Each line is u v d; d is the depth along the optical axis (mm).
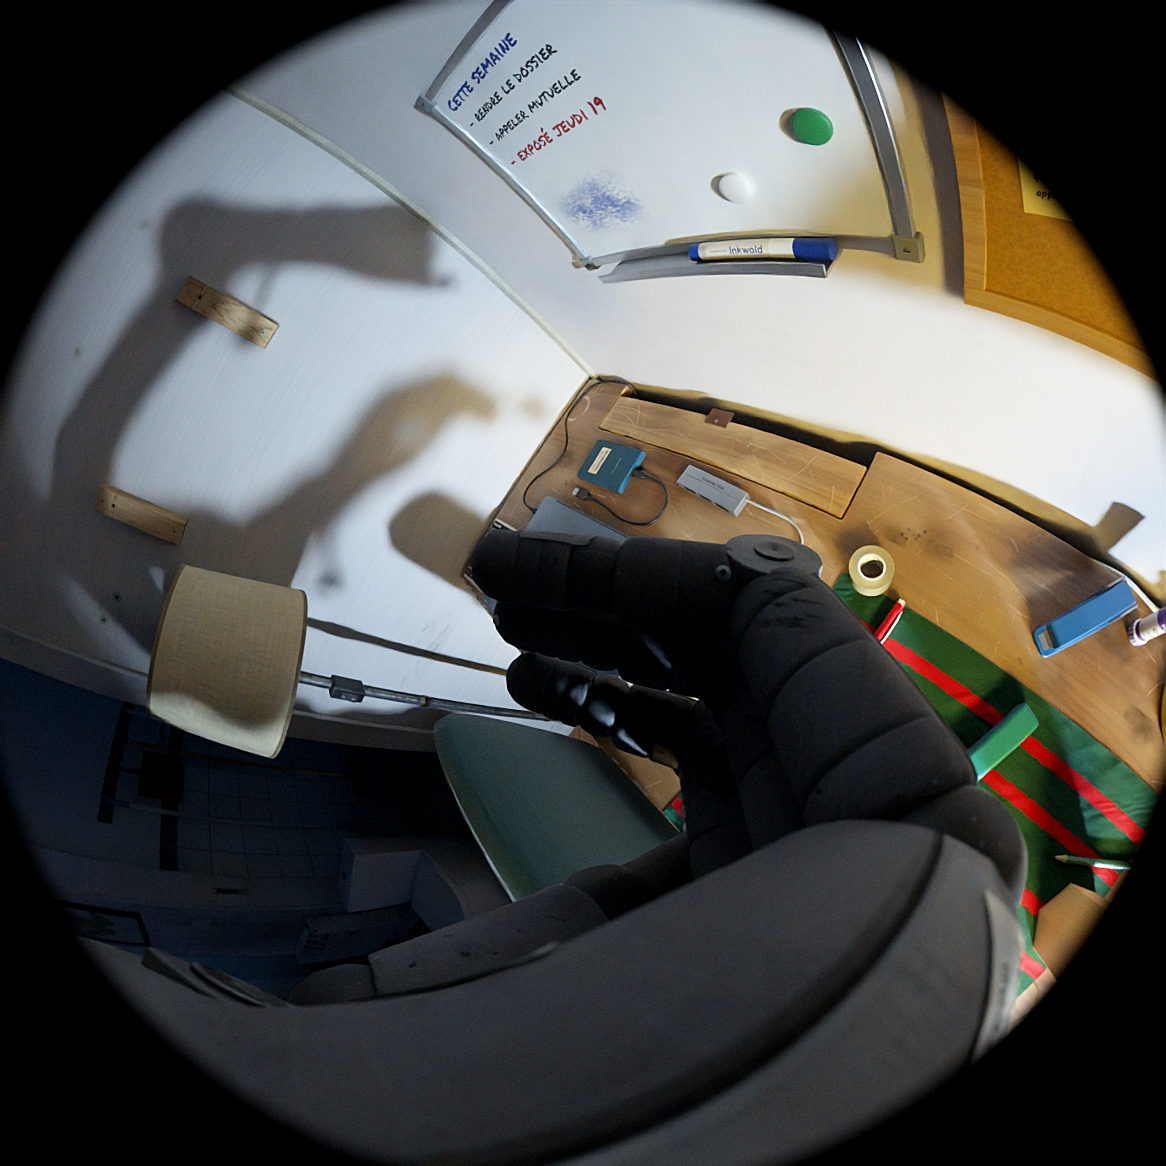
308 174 298
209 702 347
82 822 557
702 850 61
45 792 478
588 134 198
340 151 290
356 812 1672
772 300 305
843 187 141
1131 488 116
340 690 567
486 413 697
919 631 304
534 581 70
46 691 707
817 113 97
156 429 358
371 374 540
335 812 1582
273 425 483
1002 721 217
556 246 403
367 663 797
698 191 216
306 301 417
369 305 478
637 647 77
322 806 1558
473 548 829
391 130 245
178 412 372
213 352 367
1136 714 121
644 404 636
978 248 106
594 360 704
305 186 308
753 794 52
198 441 413
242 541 529
